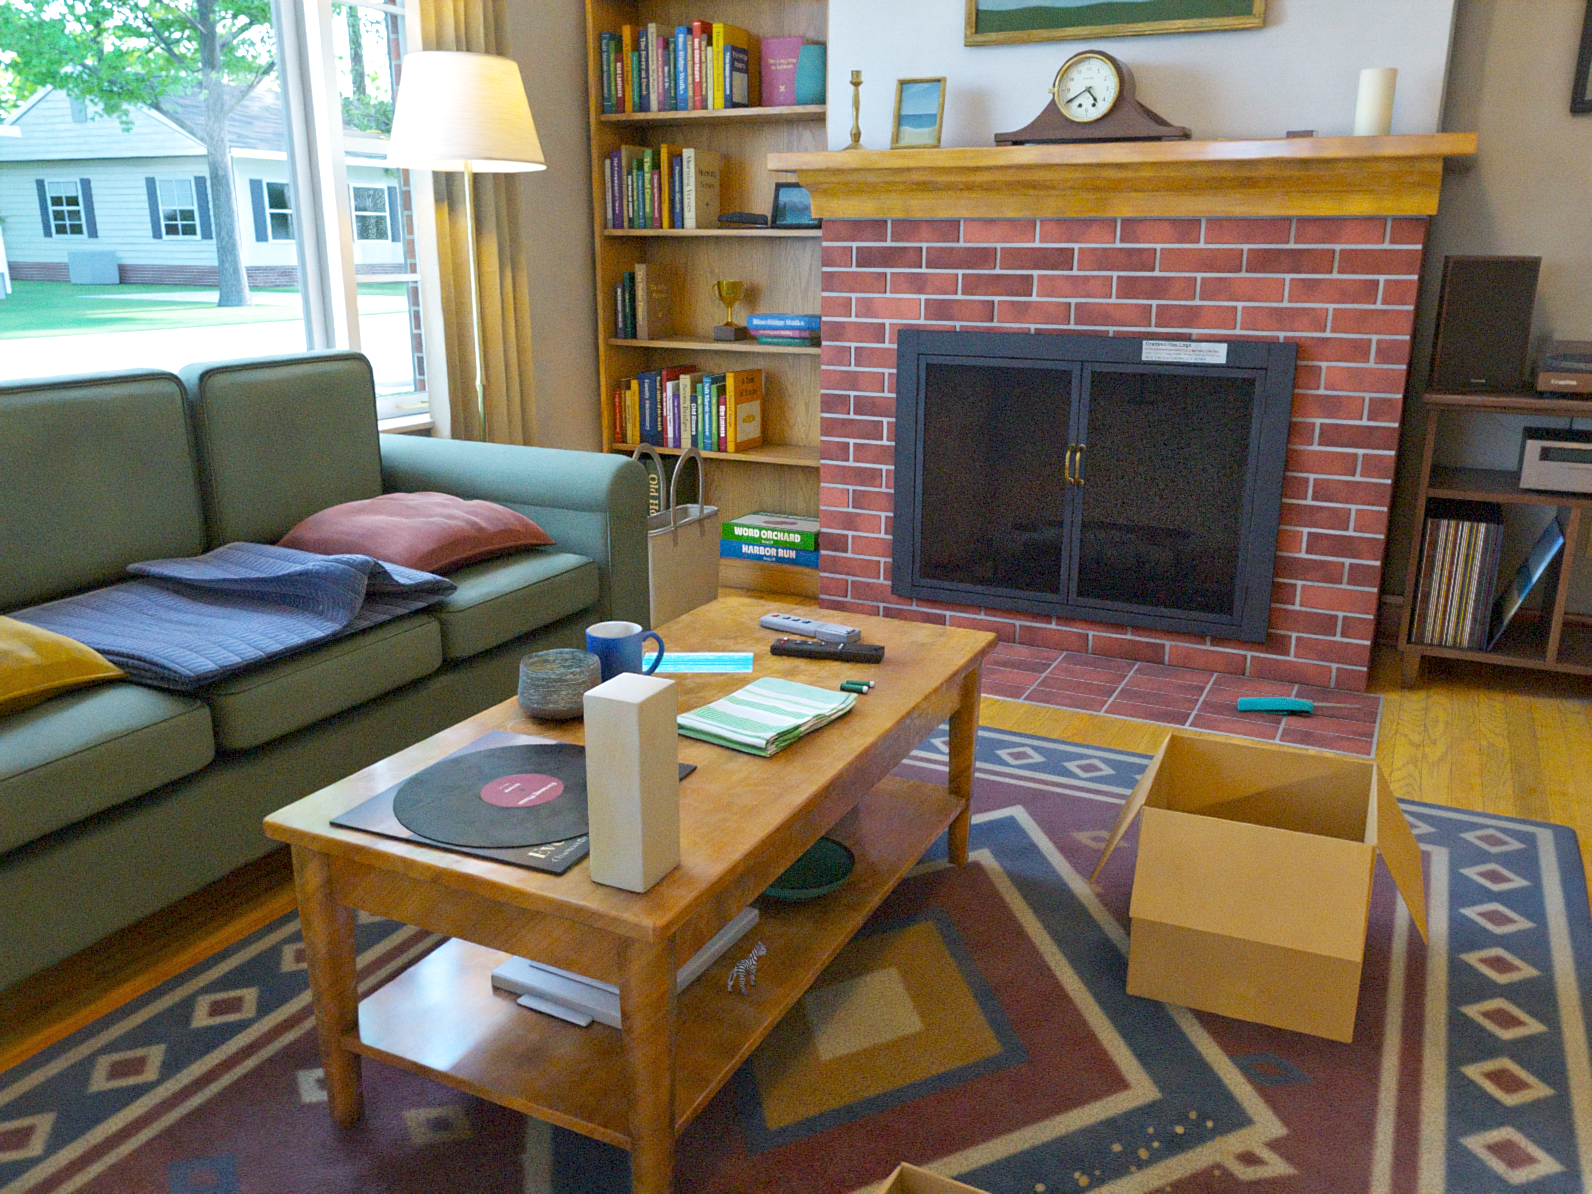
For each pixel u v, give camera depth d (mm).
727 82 3779
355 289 3324
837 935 1811
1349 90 2923
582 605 2710
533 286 3935
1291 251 3026
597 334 4262
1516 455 3366
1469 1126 1634
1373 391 3022
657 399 4157
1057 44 3174
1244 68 3006
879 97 3400
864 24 3372
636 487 2831
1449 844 2394
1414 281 2931
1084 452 3335
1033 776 2686
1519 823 2482
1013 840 2400
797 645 2090
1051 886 2230
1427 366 3407
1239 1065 1750
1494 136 3220
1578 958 2017
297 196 3220
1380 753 2830
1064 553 3424
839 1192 1514
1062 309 3293
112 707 1822
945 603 3636
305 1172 1544
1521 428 3346
